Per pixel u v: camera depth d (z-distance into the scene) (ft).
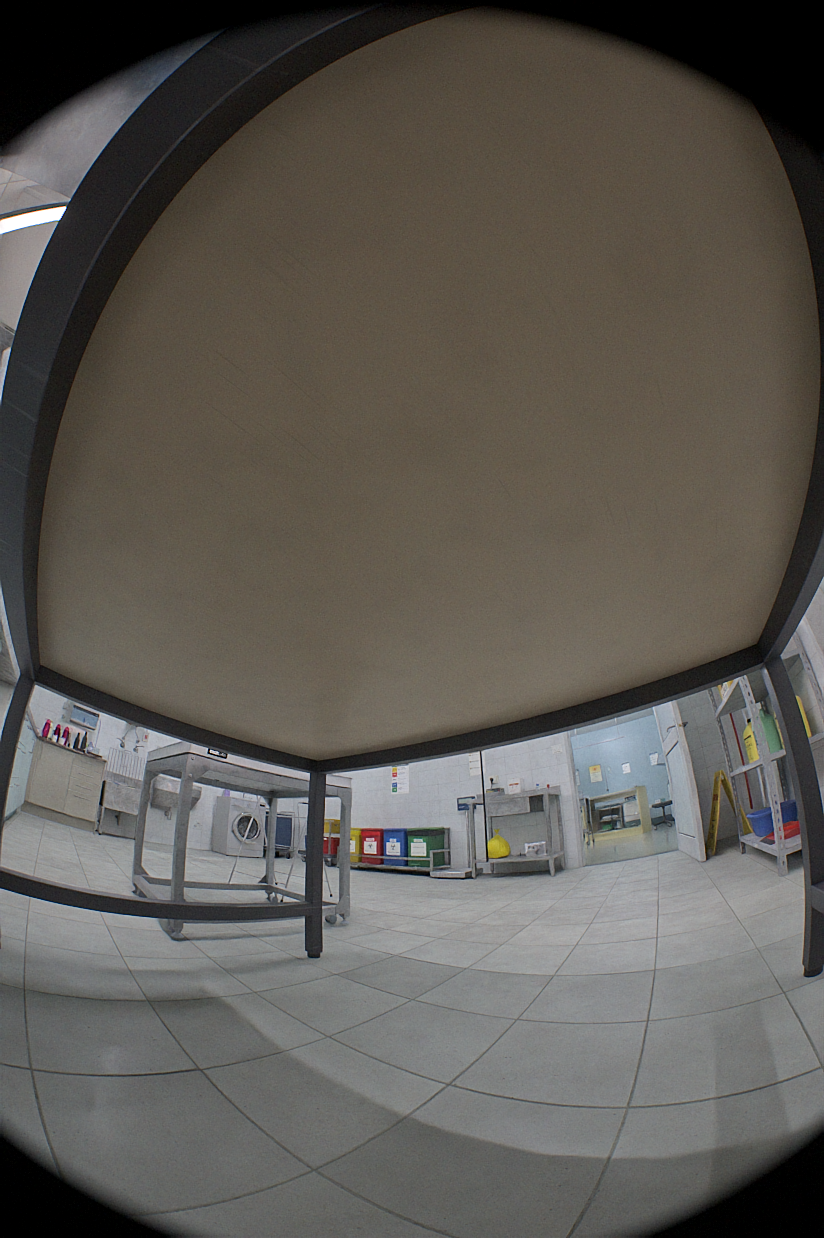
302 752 3.908
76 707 10.385
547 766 11.471
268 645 1.768
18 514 0.675
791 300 0.254
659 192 0.194
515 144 0.188
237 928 3.675
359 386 0.711
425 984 2.456
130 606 1.422
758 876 2.884
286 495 0.988
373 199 0.323
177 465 0.840
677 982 1.442
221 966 2.322
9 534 0.729
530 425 0.795
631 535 1.111
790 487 0.772
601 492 0.965
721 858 4.829
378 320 0.569
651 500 0.965
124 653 1.837
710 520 0.997
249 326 0.544
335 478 0.948
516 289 0.492
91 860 4.941
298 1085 0.858
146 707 2.743
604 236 0.339
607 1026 1.229
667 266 0.352
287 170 0.237
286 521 1.078
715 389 0.585
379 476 0.949
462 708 2.604
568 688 2.336
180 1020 1.193
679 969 1.627
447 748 3.236
